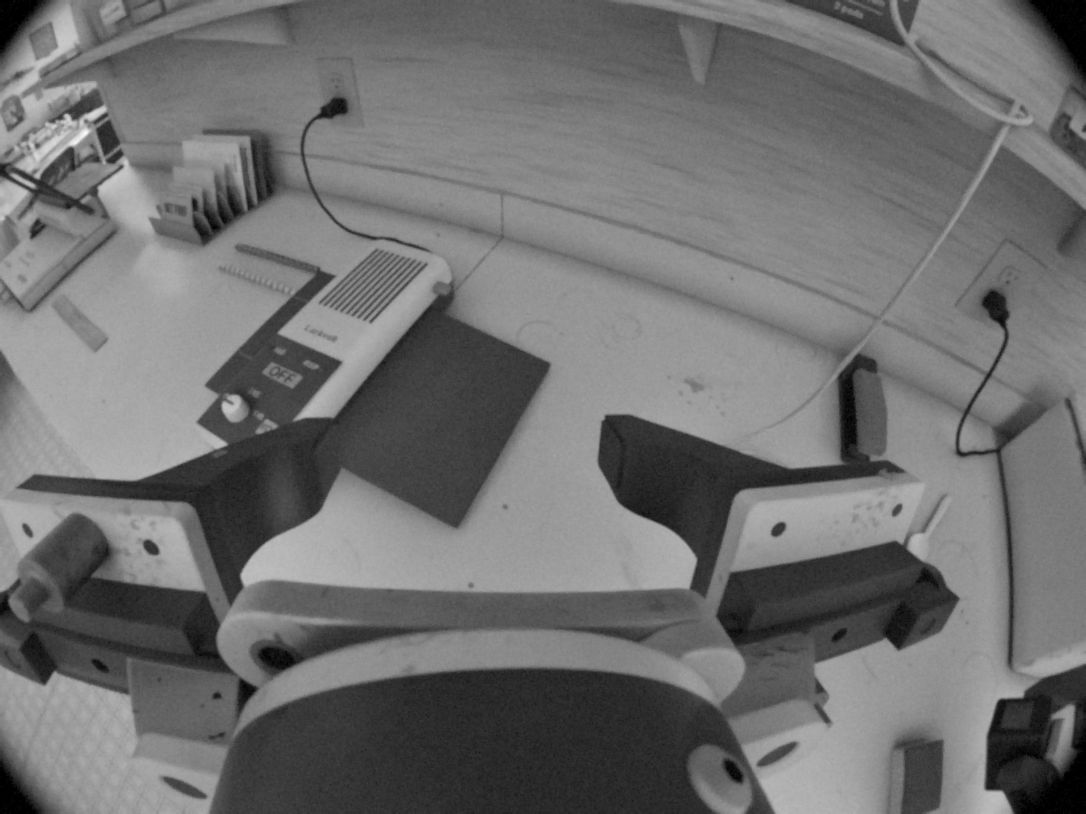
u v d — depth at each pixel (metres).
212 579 0.056
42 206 0.686
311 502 0.108
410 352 0.527
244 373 0.443
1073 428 0.351
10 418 1.463
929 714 0.319
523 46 0.470
